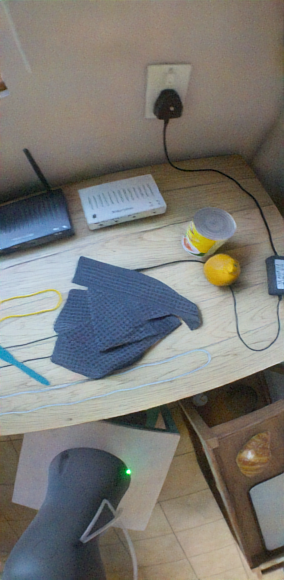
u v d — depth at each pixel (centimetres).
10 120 30.0
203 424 50.9
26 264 46.9
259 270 47.7
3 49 18.1
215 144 50.6
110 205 46.5
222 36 22.0
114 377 42.1
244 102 37.2
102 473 46.1
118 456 54.5
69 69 24.2
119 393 41.4
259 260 48.3
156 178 52.5
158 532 90.1
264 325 45.1
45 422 39.5
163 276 46.9
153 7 16.9
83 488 39.2
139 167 54.1
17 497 49.3
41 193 47.2
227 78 30.7
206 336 44.3
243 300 46.1
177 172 53.2
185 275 47.1
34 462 52.9
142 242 48.5
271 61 26.9
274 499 41.1
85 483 41.1
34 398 40.6
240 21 19.4
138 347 42.2
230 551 84.7
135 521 48.5
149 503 50.5
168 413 74.4
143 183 48.0
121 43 21.7
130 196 47.1
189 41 22.7
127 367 42.7
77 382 41.5
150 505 50.3
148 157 50.9
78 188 51.5
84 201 46.6
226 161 54.7
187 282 46.7
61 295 45.6
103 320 42.1
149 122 39.5
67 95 28.8
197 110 38.2
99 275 45.6
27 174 44.7
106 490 41.2
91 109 33.0
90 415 40.2
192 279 46.9
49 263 47.1
